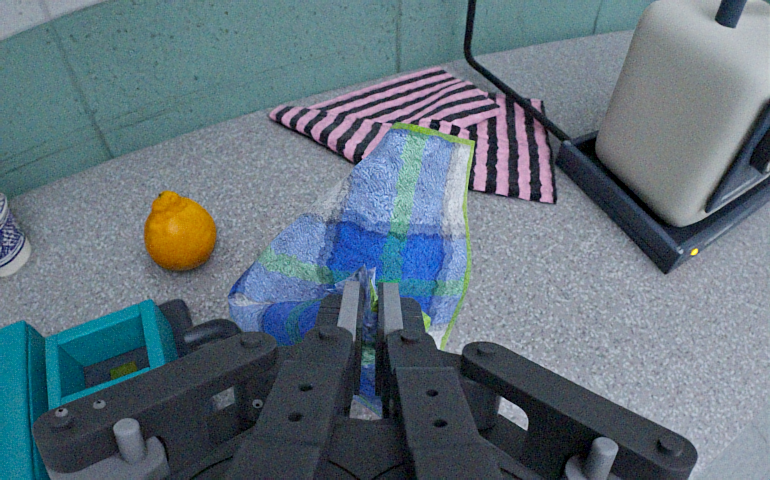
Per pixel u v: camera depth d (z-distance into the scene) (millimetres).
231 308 231
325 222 222
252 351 102
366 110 595
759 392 327
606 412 82
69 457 65
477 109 571
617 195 449
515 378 96
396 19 618
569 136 566
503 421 110
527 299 406
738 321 378
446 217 236
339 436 77
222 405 343
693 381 342
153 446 77
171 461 84
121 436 70
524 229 462
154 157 548
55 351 298
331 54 613
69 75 463
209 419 105
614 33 797
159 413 80
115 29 453
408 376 87
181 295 412
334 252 222
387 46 643
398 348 108
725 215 428
